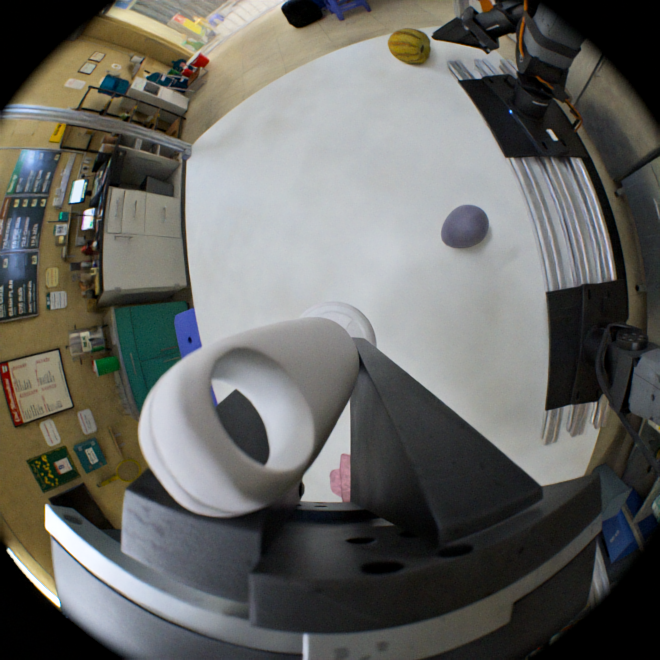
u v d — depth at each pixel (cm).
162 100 136.3
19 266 57.4
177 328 96.9
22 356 61.6
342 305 14.1
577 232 18.1
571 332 20.4
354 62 28.2
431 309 33.3
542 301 24.9
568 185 16.6
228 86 142.7
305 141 37.2
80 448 87.8
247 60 127.3
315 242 39.9
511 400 28.8
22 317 63.2
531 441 27.1
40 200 63.8
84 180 96.0
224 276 51.1
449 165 27.6
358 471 6.5
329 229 38.4
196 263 55.7
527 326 26.6
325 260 39.6
